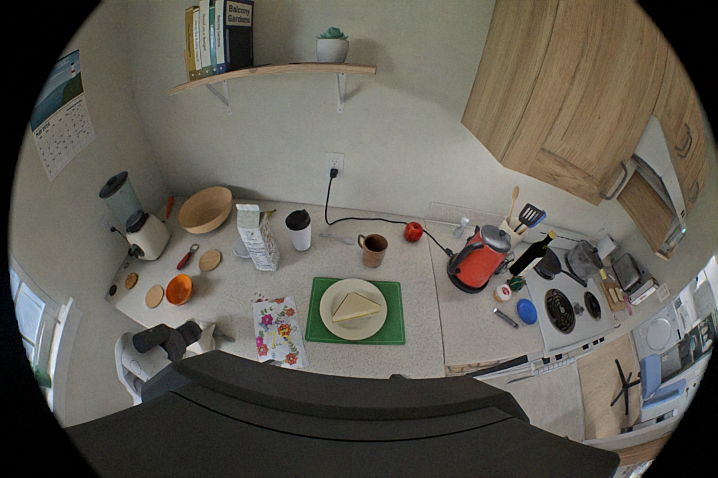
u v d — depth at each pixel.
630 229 0.827
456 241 0.864
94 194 0.335
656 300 0.497
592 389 1.002
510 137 0.350
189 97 0.488
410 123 0.620
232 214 0.809
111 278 0.457
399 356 0.535
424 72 0.484
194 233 0.711
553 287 0.756
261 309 0.568
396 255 0.775
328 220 0.851
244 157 0.722
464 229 0.924
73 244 0.241
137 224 0.487
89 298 0.310
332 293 0.621
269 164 0.753
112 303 0.405
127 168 0.499
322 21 0.368
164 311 0.478
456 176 0.763
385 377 0.492
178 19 0.226
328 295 0.613
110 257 0.457
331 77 0.510
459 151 0.680
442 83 0.504
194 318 0.495
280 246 0.734
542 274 0.799
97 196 0.354
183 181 0.792
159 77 0.378
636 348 1.177
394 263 0.749
